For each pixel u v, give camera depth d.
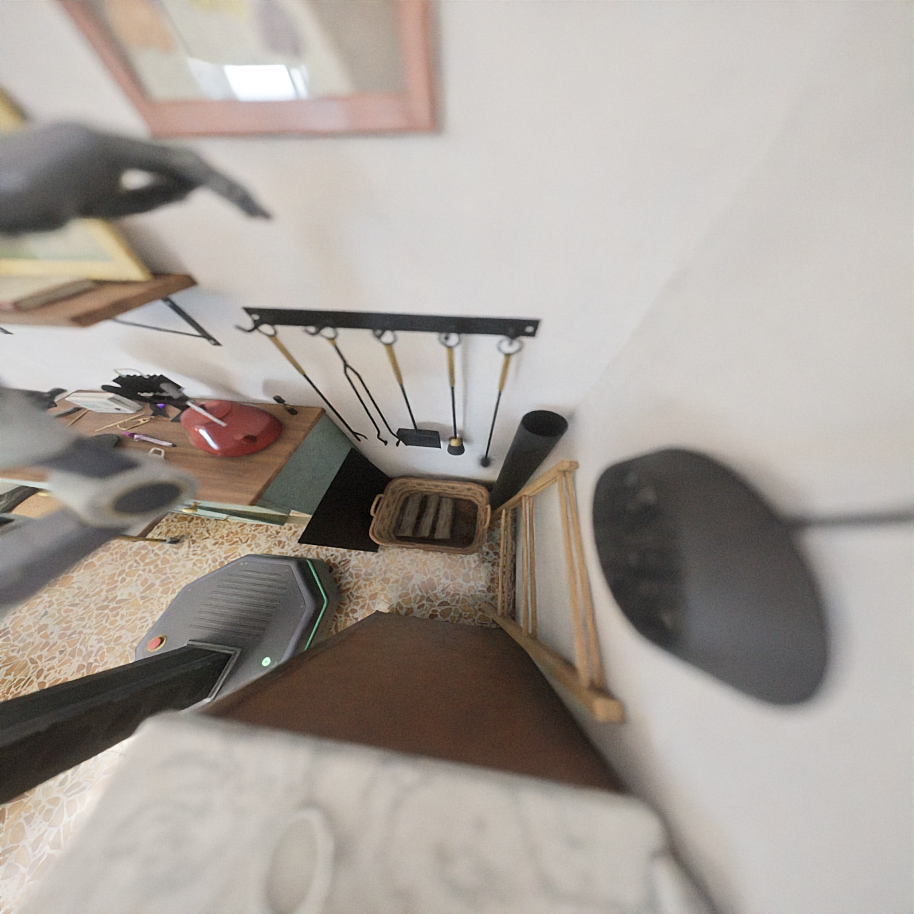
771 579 0.138
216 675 0.700
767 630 0.136
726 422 0.230
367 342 0.497
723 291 0.252
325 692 0.376
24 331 0.583
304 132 0.243
